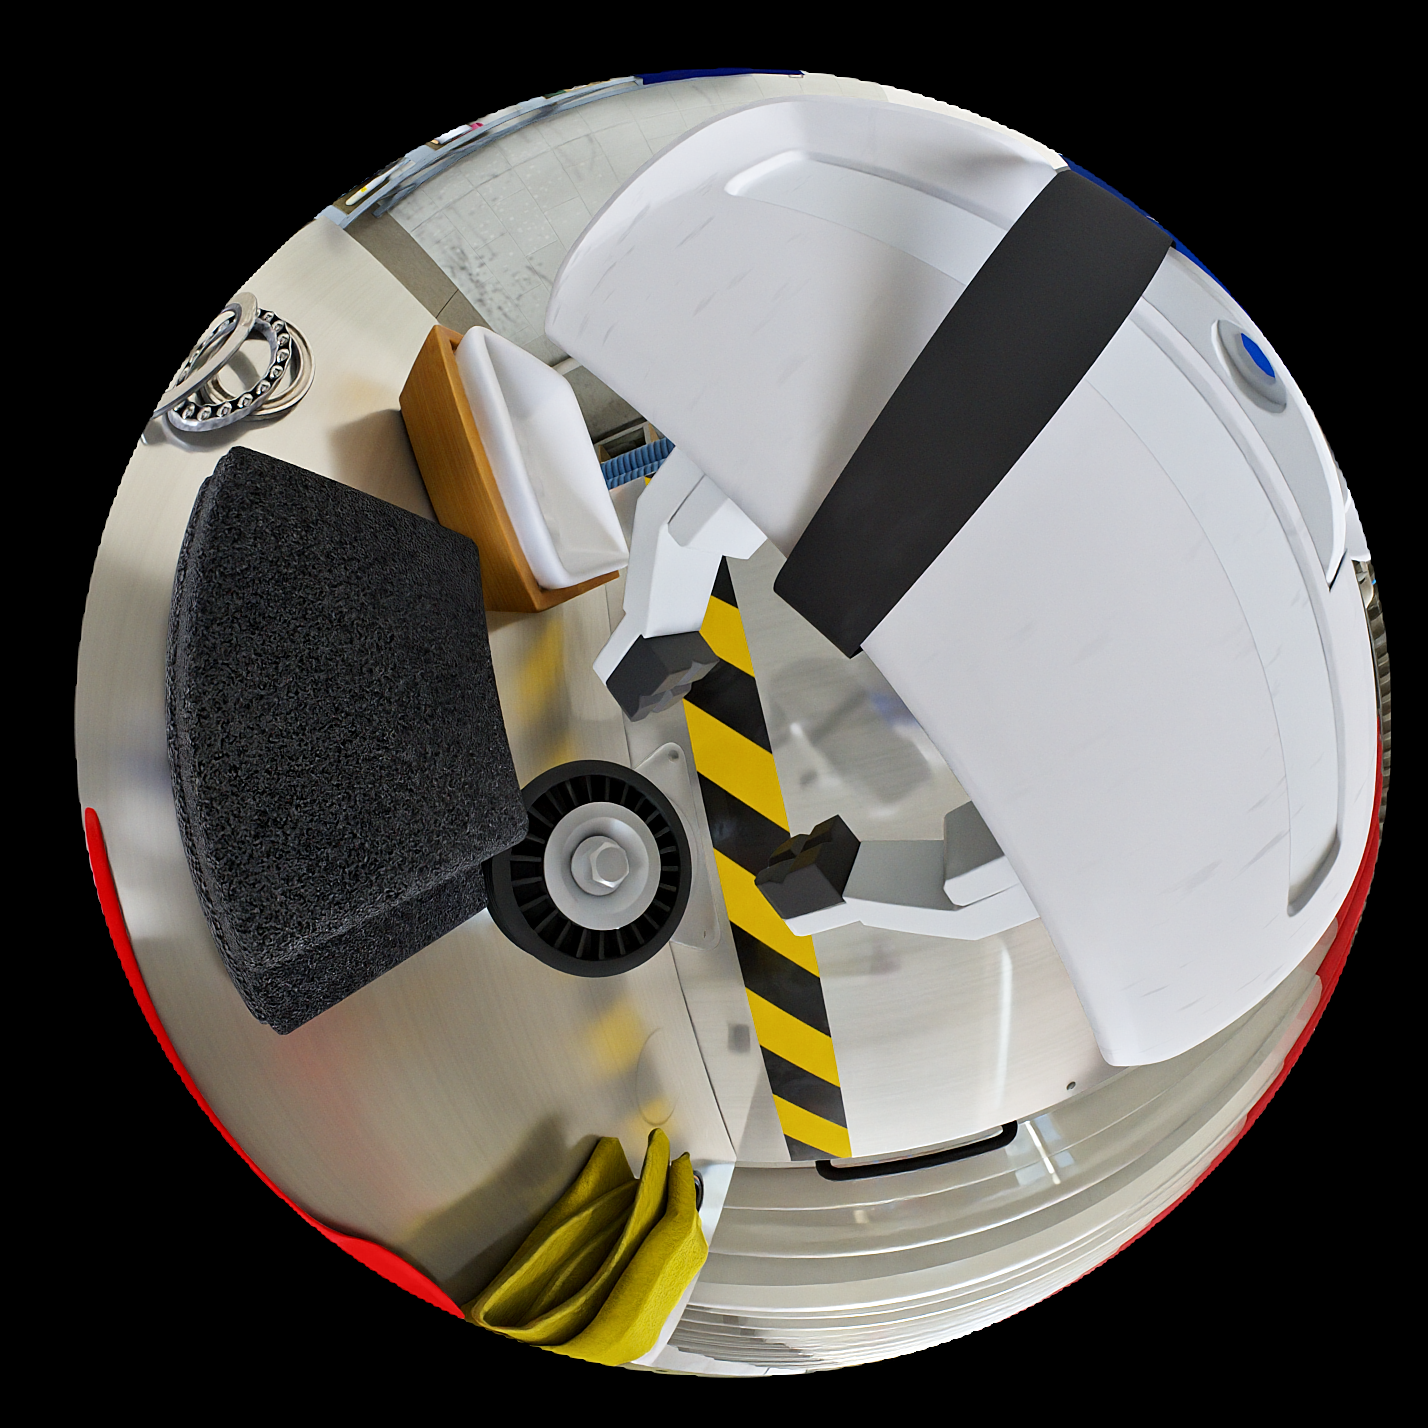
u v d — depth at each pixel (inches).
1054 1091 5.83
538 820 3.42
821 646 8.97
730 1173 6.80
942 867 2.32
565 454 6.17
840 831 2.83
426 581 2.07
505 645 5.85
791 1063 7.82
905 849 2.65
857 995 7.79
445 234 20.86
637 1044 6.08
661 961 8.19
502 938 4.23
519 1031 3.80
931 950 7.56
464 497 4.03
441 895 2.35
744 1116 7.82
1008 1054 6.55
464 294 37.54
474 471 3.76
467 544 2.50
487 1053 3.17
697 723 9.40
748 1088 7.95
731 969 8.52
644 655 2.56
